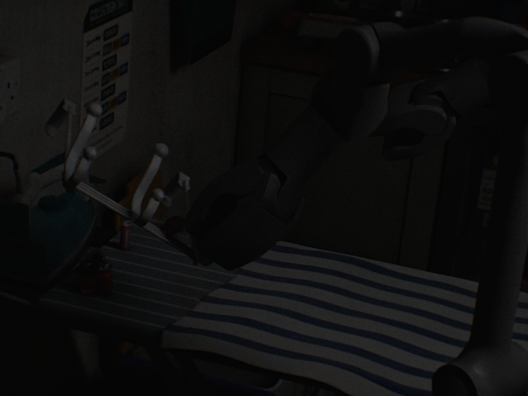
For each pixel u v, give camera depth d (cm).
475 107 183.7
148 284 189.5
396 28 148.6
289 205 155.5
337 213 323.3
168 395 241.6
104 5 233.4
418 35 143.2
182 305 184.0
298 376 168.9
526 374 147.6
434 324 185.2
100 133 242.6
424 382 169.1
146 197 259.9
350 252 325.5
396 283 197.0
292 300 188.5
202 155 302.4
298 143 152.7
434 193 312.8
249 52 314.2
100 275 184.0
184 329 176.9
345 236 324.5
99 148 243.5
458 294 195.3
